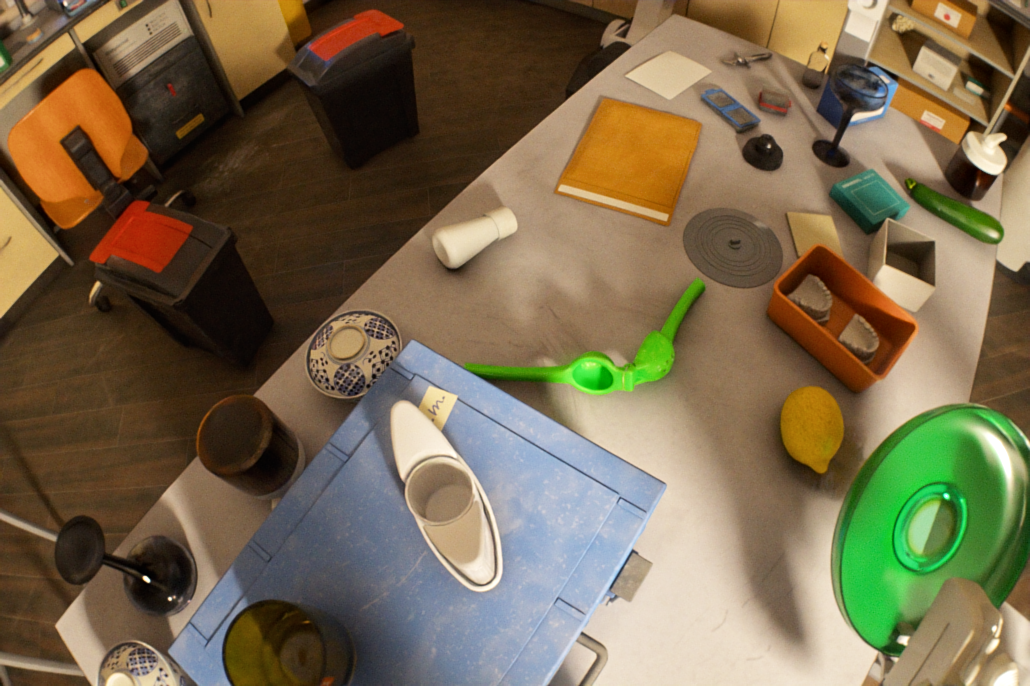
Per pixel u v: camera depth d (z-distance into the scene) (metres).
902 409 0.628
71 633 0.541
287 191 2.118
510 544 0.432
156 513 0.623
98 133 1.323
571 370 0.648
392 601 0.414
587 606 0.405
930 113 1.867
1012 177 1.549
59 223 1.475
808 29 1.919
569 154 0.884
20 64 1.380
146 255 1.334
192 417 1.641
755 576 0.550
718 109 0.913
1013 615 0.565
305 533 0.444
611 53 1.864
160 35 1.873
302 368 0.716
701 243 0.771
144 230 1.379
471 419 0.488
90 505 1.501
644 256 0.771
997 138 0.721
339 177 2.131
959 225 0.752
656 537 0.582
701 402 0.657
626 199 0.824
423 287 0.767
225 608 0.414
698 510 0.593
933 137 0.892
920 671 0.349
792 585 0.540
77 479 1.547
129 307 1.891
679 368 0.681
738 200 0.816
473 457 0.471
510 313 0.737
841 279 0.691
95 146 1.335
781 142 0.882
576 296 0.744
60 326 1.879
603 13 2.579
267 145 2.288
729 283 0.738
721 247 0.766
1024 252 1.615
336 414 0.680
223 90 2.322
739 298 0.727
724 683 0.497
